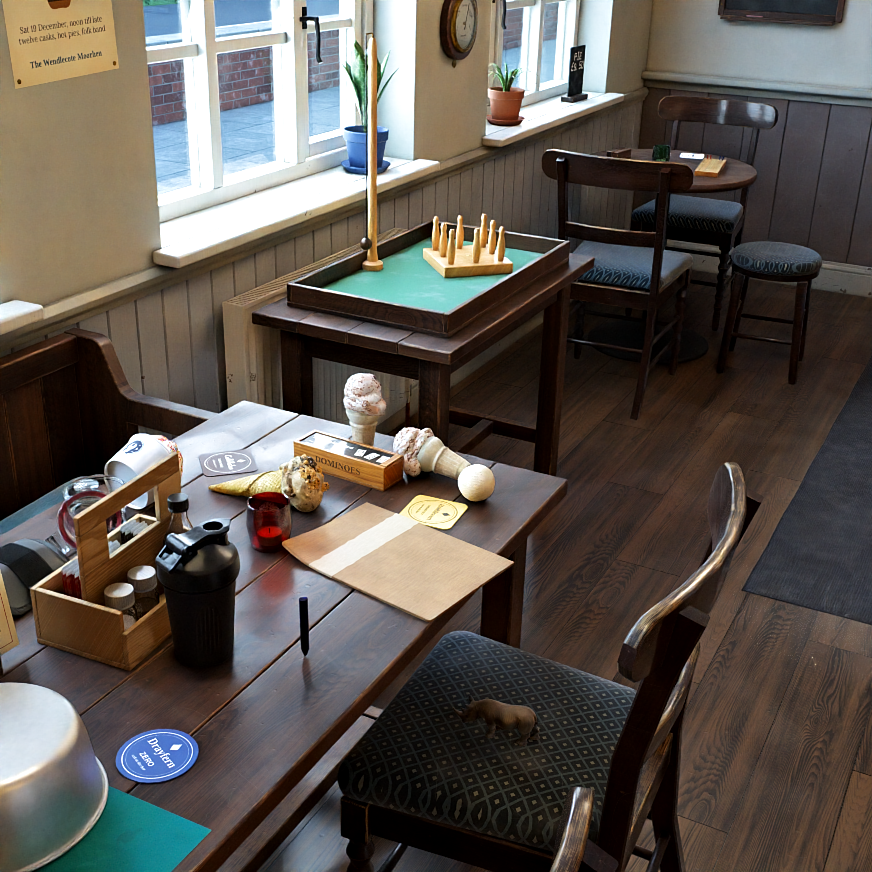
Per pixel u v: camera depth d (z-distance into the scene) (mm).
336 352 2930
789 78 5411
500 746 1785
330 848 2256
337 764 2230
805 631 2979
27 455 2468
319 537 1825
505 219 4569
